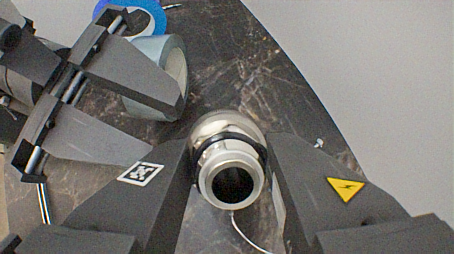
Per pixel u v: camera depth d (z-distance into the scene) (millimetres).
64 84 133
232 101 294
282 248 218
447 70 86
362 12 134
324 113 261
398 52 118
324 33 195
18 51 102
